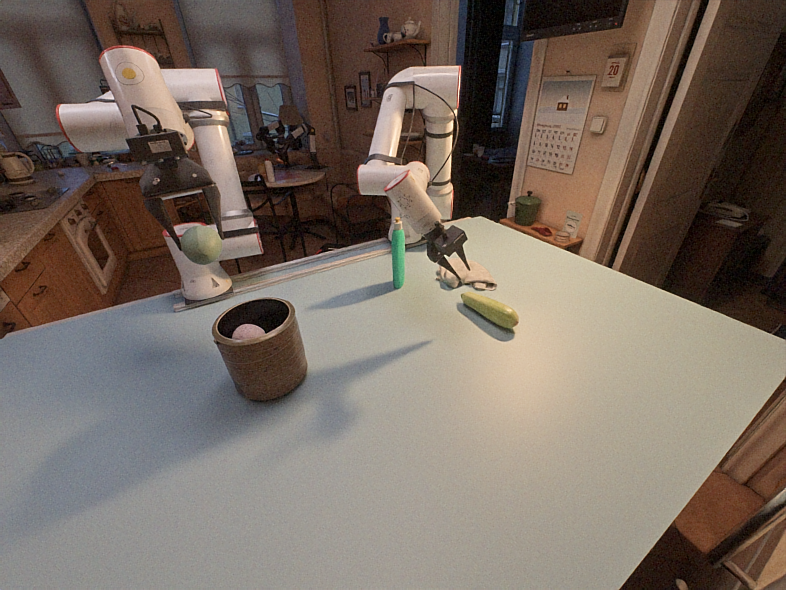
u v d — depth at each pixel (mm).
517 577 455
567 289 1099
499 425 662
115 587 451
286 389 724
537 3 1408
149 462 605
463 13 4447
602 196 1588
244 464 600
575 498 542
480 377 773
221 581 456
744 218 2202
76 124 553
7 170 2500
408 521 517
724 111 1657
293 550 486
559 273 1193
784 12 1520
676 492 547
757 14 1401
